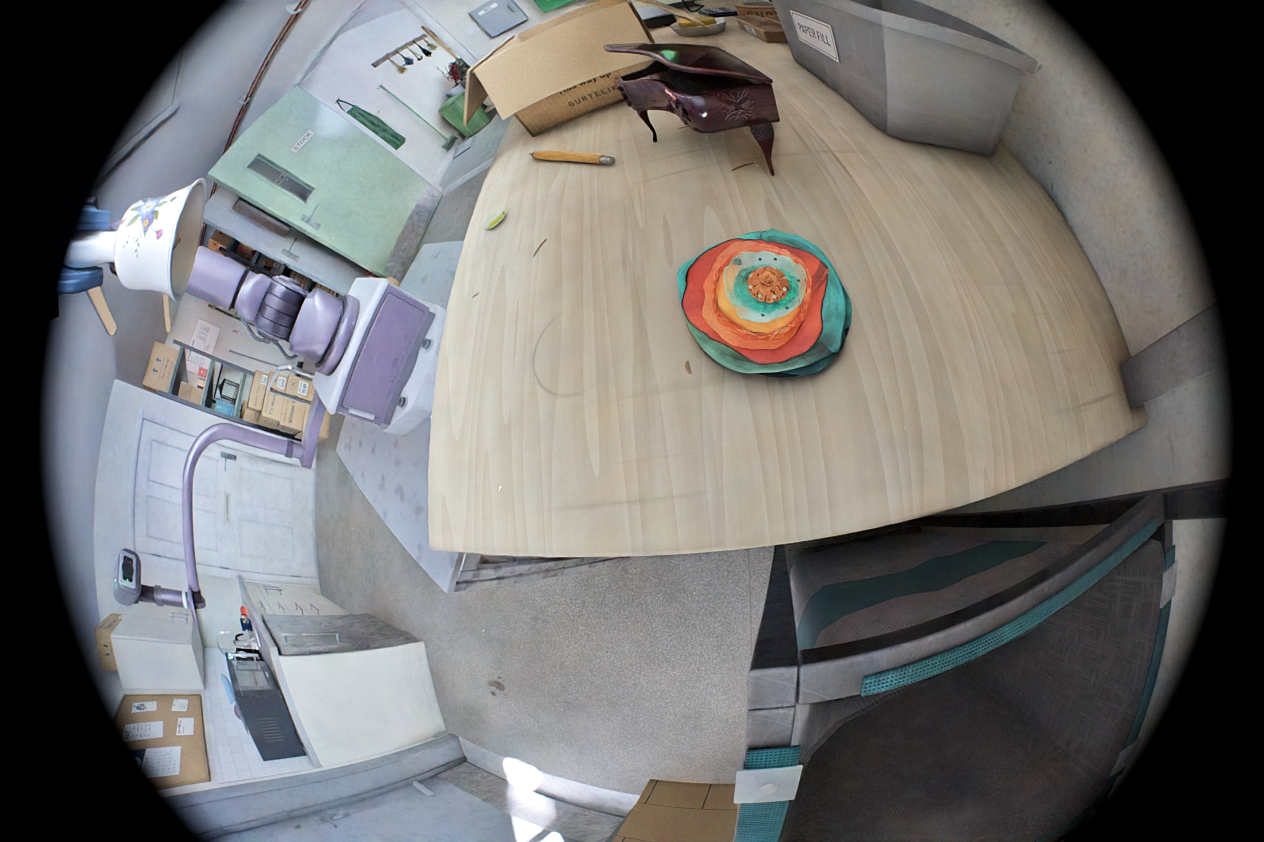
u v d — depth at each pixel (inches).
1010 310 5.07
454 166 96.57
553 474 8.89
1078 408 3.57
